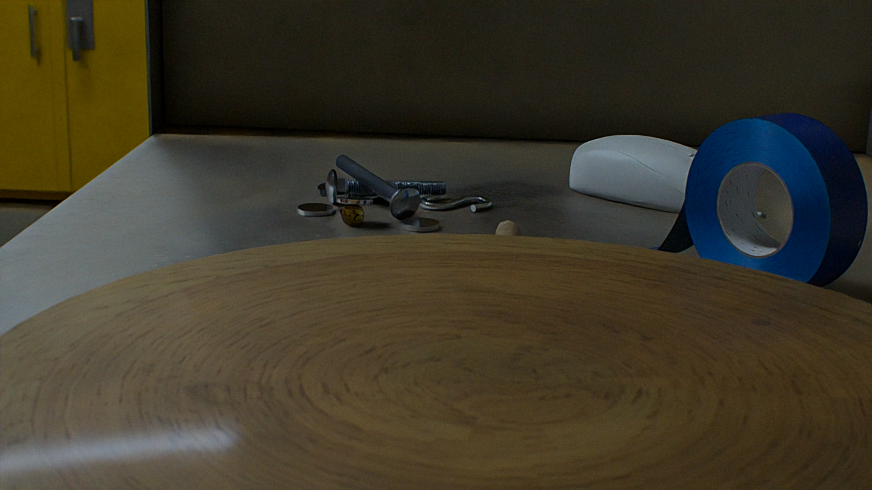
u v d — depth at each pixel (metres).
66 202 0.829
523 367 0.455
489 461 0.383
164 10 1.039
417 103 1.046
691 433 0.406
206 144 1.002
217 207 0.827
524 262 0.572
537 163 0.970
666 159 0.847
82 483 0.363
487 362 0.458
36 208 4.071
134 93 3.912
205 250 0.738
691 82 1.027
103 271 0.697
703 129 1.037
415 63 1.037
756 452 0.394
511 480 0.372
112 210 0.813
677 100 1.032
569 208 0.848
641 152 0.856
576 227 0.805
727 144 0.678
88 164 3.982
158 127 1.050
